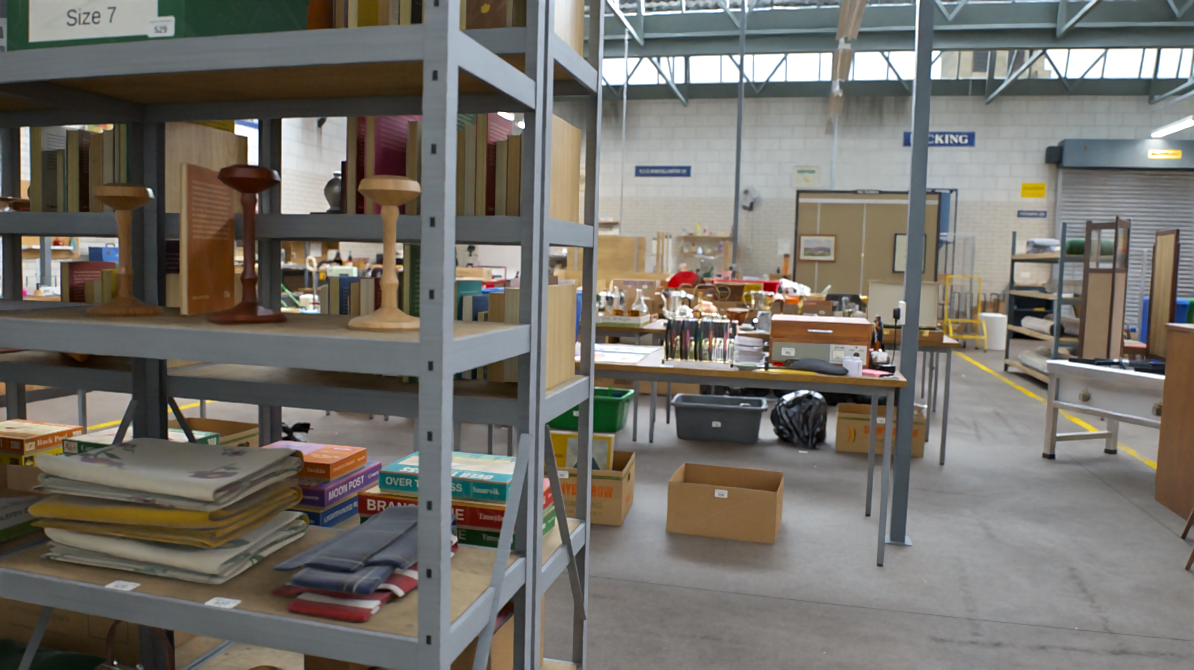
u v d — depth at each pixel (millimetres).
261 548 1492
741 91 10187
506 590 1467
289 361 1220
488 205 1811
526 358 1569
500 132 1860
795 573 3034
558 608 2673
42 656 1759
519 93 1414
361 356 1190
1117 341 6496
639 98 15926
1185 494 3784
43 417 5370
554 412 1705
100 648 1964
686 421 5320
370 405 1689
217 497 1366
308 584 1267
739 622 2601
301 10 1581
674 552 3229
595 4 1937
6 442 2107
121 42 1293
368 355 1187
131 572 1413
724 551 3254
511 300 1824
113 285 2084
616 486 3519
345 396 1701
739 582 2935
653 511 3761
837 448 5109
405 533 1457
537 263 1544
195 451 1612
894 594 2851
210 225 1601
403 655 1208
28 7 1327
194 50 1224
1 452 2117
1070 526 3657
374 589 1268
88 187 2104
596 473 3529
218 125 2049
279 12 1512
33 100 1490
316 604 1281
